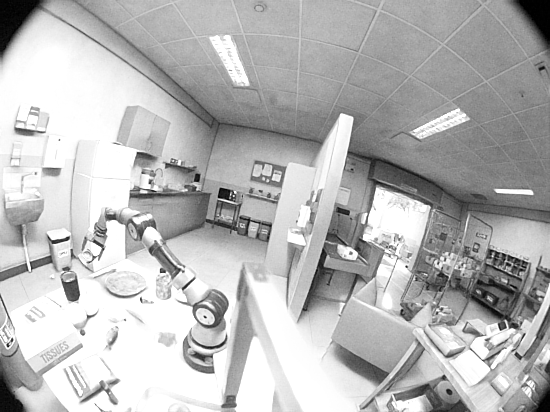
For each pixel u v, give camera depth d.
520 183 1.271
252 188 4.709
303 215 2.131
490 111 0.830
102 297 0.472
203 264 2.574
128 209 0.457
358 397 0.860
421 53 0.841
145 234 0.414
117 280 0.612
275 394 0.875
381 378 1.039
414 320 1.030
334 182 1.594
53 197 0.936
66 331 0.194
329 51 1.338
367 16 0.740
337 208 2.495
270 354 0.110
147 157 2.499
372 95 1.860
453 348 0.462
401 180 4.193
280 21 1.045
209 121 4.157
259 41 1.378
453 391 0.470
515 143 0.818
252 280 0.196
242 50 1.563
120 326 0.406
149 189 2.329
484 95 0.731
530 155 0.672
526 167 0.886
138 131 1.841
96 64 0.856
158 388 0.259
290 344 0.111
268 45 1.433
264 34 1.254
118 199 1.559
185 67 1.944
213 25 1.118
